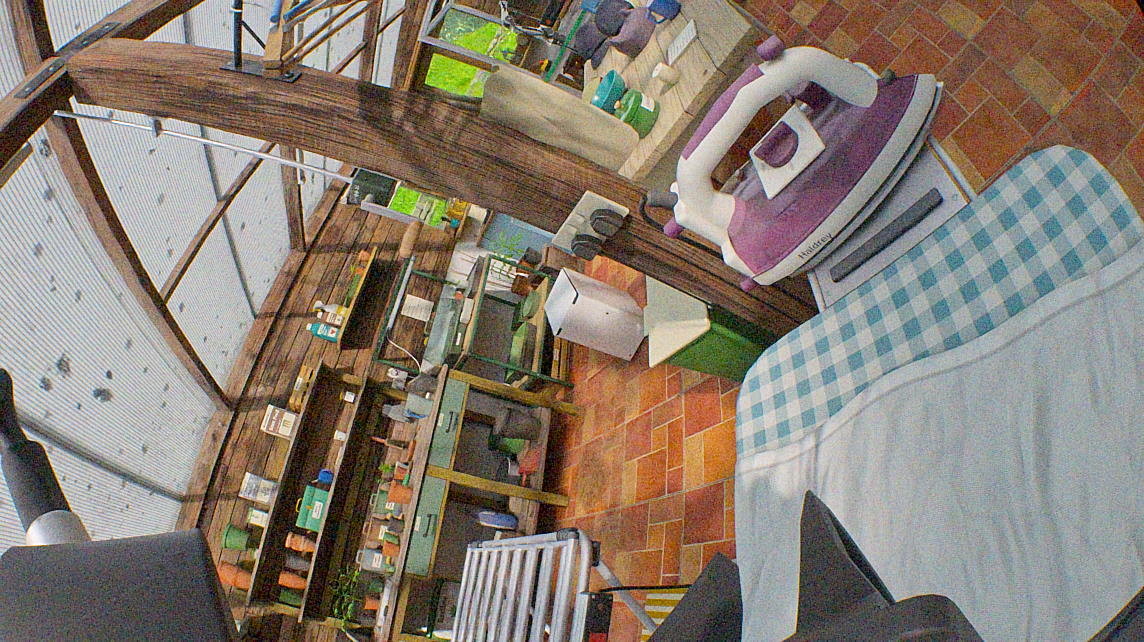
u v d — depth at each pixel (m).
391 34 3.631
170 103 0.632
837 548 0.063
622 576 1.757
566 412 2.780
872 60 1.007
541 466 2.559
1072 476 0.071
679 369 1.904
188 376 2.107
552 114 0.752
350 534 2.559
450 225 3.817
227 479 2.428
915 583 0.149
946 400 0.170
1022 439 0.111
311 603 2.274
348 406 2.933
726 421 1.510
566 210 0.780
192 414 2.242
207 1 1.117
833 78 0.213
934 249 0.195
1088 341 0.073
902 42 0.847
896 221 0.237
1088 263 0.073
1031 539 0.086
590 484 2.328
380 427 2.946
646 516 1.772
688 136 1.058
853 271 0.282
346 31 2.590
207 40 1.257
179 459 2.145
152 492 1.847
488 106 0.755
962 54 0.601
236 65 0.617
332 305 3.124
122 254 1.175
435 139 0.689
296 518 2.485
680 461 1.692
